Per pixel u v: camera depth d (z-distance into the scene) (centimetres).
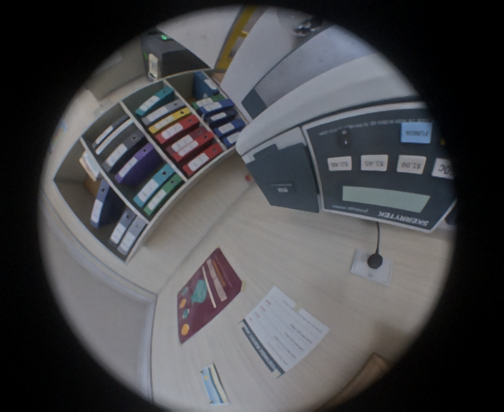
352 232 21.6
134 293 51.3
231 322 23.9
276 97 11.7
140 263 59.5
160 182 43.5
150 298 62.8
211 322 26.5
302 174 13.2
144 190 38.7
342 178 9.3
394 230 10.8
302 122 7.8
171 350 17.1
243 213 77.4
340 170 8.8
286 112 7.8
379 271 9.8
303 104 5.9
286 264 30.6
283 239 38.9
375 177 5.5
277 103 8.7
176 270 81.8
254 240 49.2
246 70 10.1
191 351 16.7
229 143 62.1
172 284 66.5
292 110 7.2
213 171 90.0
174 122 40.2
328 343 7.6
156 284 68.7
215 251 62.9
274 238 42.3
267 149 14.0
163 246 73.2
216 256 58.1
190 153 50.7
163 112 31.6
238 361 11.7
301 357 7.9
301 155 10.9
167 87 23.7
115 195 32.5
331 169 9.5
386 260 9.6
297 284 23.6
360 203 9.1
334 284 17.0
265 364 9.3
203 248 77.9
